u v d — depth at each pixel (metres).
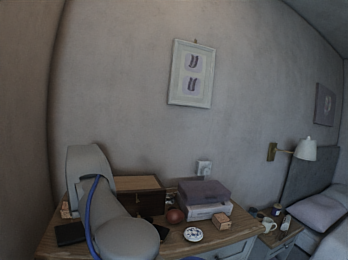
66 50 0.632
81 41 0.647
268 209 1.216
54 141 0.679
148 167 0.851
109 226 0.147
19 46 0.351
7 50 0.297
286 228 0.898
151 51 0.762
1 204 0.294
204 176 0.910
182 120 0.870
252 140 1.055
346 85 1.521
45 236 0.372
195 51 0.824
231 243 0.491
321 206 1.005
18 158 0.417
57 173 0.701
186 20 0.788
